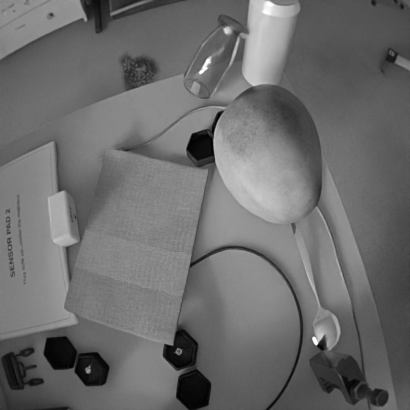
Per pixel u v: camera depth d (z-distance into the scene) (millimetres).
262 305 359
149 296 347
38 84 1366
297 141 297
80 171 407
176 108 435
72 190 399
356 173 1221
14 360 323
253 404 325
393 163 1240
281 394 325
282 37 341
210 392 314
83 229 384
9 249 363
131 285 353
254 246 379
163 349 332
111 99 441
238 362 340
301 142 299
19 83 1378
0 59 1409
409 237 1141
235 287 365
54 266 358
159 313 339
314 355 341
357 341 344
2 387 314
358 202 1184
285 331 350
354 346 342
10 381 316
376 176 1219
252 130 300
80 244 378
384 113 1320
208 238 382
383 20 1560
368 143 1265
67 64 1397
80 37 1457
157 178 399
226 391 330
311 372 335
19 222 374
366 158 1243
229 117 318
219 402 326
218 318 355
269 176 300
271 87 321
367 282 365
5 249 363
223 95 442
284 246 379
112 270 361
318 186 316
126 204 389
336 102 1324
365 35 1490
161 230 379
